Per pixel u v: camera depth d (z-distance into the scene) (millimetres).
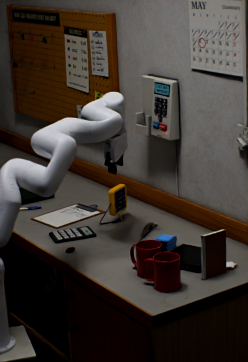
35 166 2413
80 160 3578
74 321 2708
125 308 2362
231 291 2398
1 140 4265
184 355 2369
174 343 2336
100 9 3222
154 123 2958
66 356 2860
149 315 2255
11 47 3917
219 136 2749
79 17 3328
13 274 3211
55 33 3527
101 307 2523
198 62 2755
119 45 3158
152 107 2968
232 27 2573
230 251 2669
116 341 2485
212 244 2449
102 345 2570
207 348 2416
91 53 3303
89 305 2589
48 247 2786
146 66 3031
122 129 2746
